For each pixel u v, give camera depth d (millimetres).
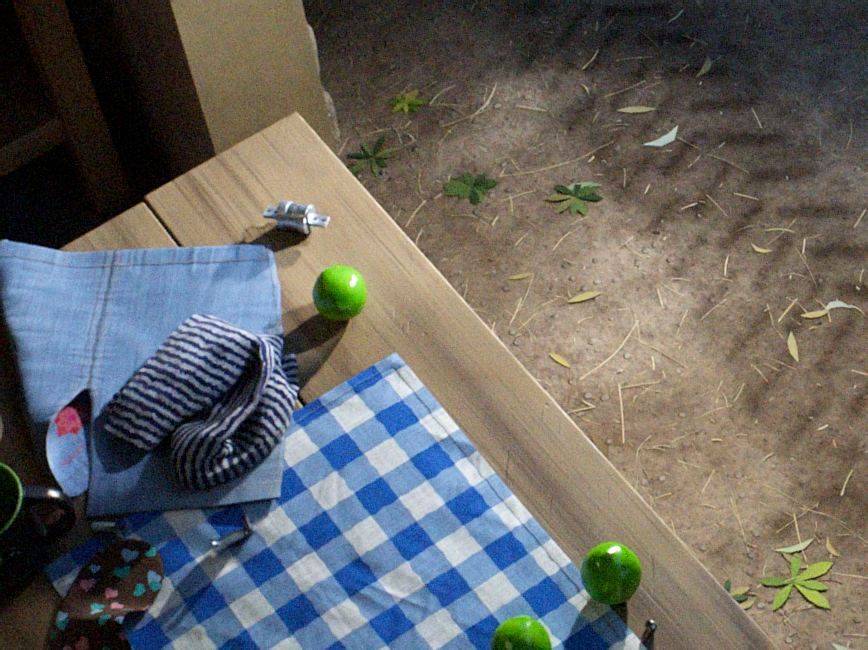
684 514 2768
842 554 2730
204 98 2714
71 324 1933
